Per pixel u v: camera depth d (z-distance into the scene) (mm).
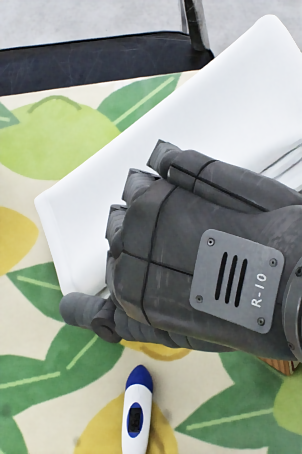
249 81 811
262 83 805
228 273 474
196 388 846
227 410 834
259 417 827
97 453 834
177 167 496
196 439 827
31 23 2030
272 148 779
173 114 838
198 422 833
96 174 864
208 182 489
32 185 955
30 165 965
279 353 471
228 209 484
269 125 789
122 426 832
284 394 833
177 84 980
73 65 1385
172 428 834
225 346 501
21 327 893
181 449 825
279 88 795
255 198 479
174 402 843
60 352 878
